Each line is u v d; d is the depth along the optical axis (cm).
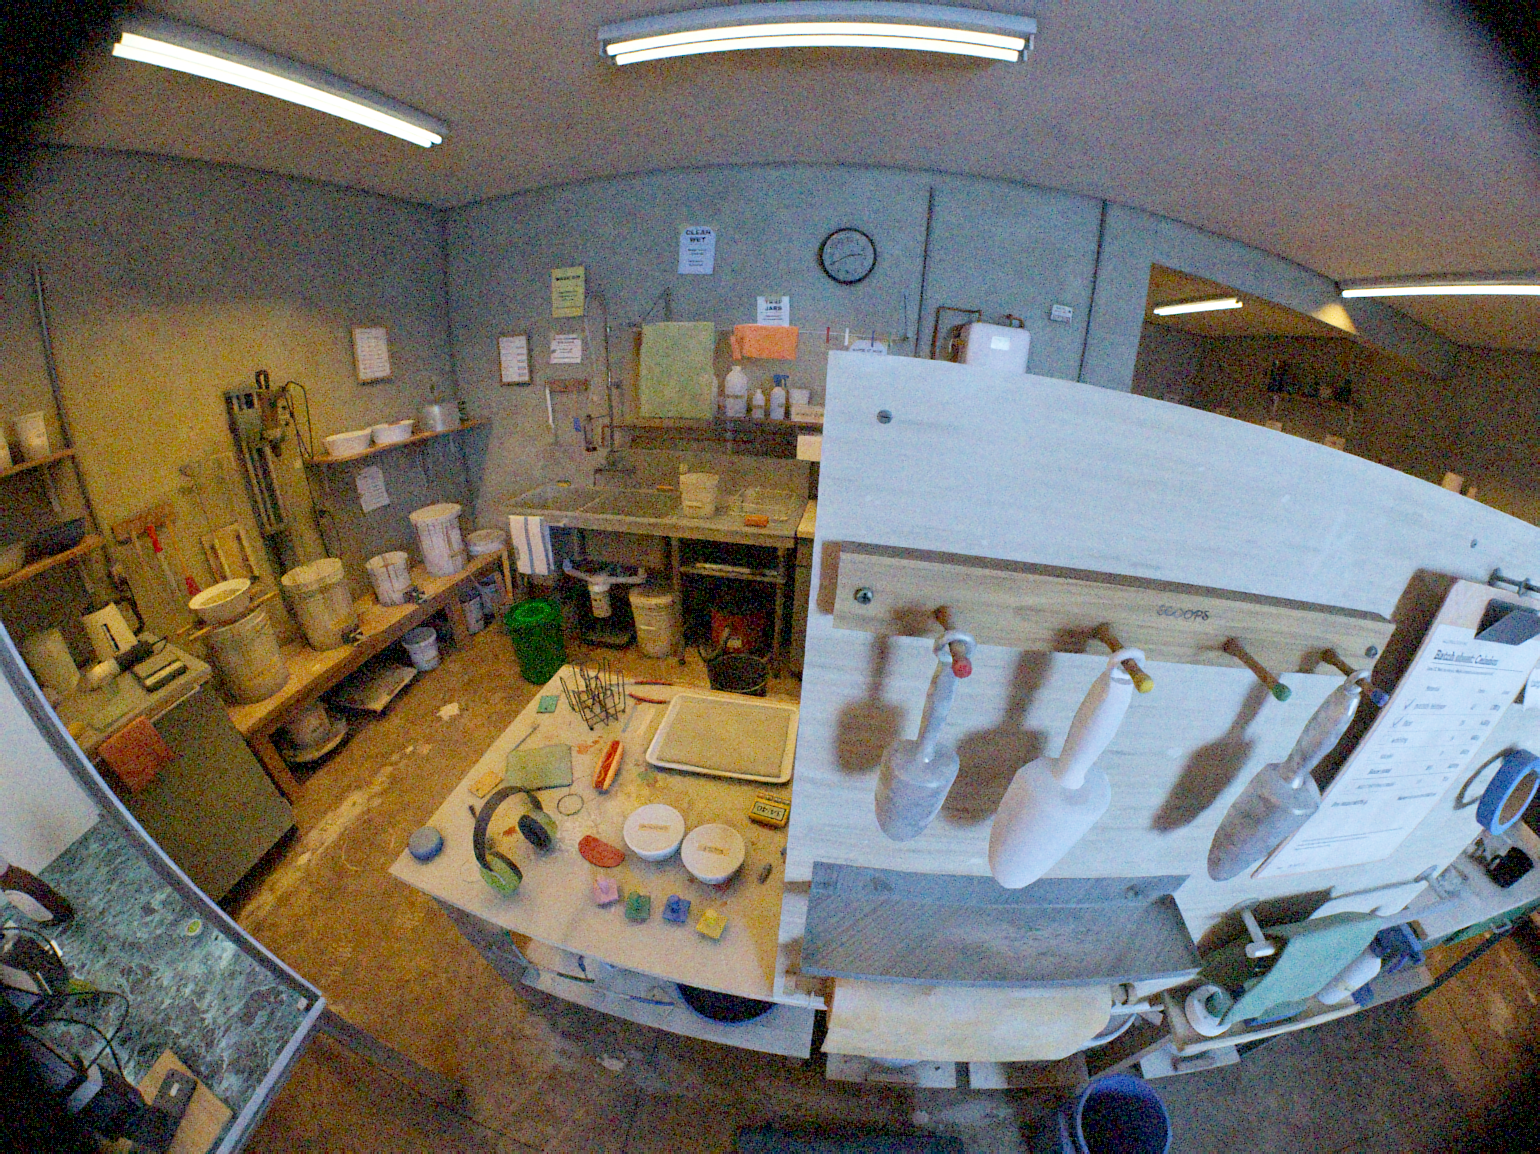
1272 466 19.8
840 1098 91.1
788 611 290.7
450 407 239.7
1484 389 135.5
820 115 145.8
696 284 228.3
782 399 228.7
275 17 45.1
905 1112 87.1
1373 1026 72.5
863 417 22.8
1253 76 65.2
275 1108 54.7
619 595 319.4
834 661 29.2
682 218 213.3
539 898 72.1
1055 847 24.9
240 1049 35.5
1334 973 31.3
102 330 72.5
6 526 52.2
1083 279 198.2
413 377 233.7
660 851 80.1
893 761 25.2
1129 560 23.6
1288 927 33.1
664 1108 85.8
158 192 73.7
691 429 260.6
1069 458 22.0
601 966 104.0
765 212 207.9
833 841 37.1
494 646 269.4
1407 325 156.7
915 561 23.7
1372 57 38.7
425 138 131.1
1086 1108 77.9
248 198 109.2
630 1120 81.7
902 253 208.5
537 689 238.3
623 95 127.6
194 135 69.4
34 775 40.1
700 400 205.6
